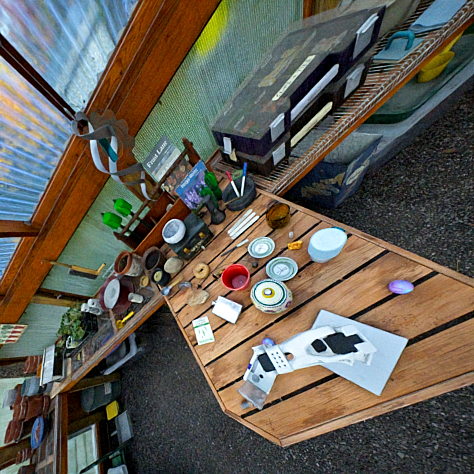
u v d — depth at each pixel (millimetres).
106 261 1299
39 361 1583
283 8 709
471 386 686
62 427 1309
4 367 1519
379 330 402
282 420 476
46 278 1183
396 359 375
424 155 962
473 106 895
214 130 773
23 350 1680
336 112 997
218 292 723
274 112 596
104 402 1826
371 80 588
